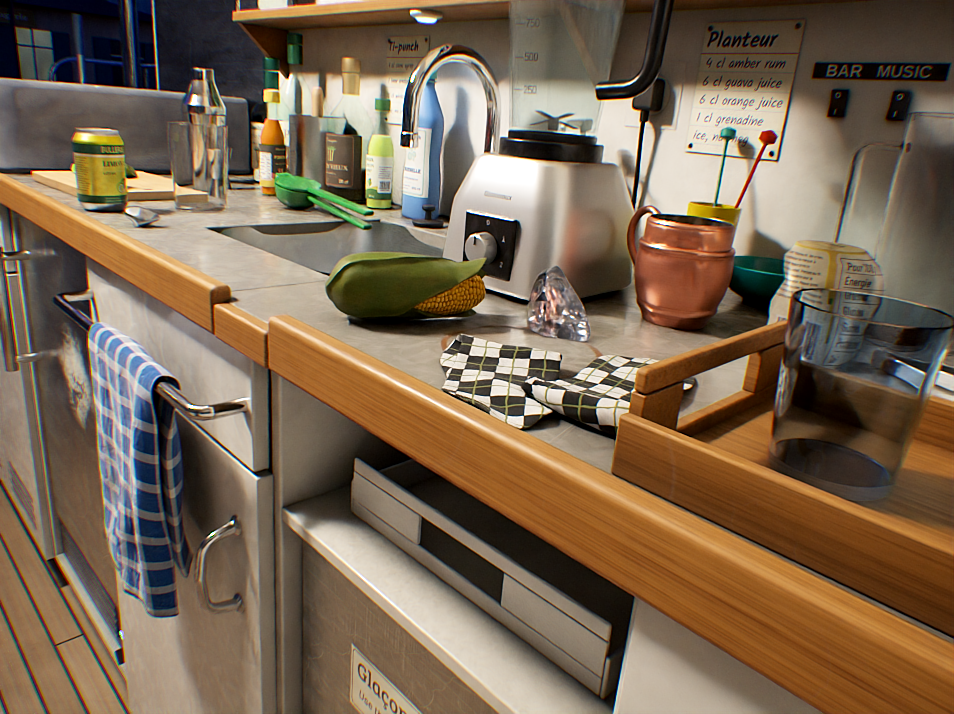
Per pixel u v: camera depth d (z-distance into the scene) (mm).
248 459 670
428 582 587
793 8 779
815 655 271
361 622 640
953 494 376
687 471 345
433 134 1145
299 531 656
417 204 1184
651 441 357
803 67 781
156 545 748
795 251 593
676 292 646
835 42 754
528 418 431
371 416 472
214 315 633
